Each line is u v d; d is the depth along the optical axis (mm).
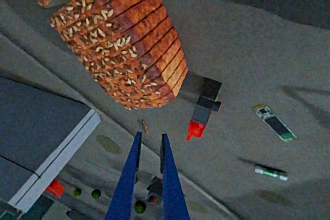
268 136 355
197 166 522
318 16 213
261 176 441
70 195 1628
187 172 566
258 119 338
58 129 484
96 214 1592
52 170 452
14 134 479
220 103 322
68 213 1581
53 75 470
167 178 158
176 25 284
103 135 622
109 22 218
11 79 614
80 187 1269
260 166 414
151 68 249
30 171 415
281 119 320
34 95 563
